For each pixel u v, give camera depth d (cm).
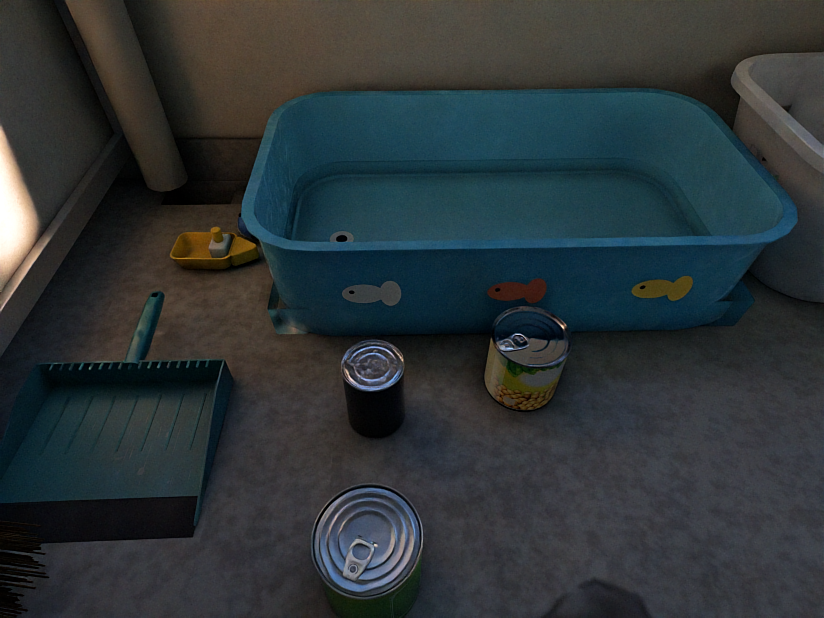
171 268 89.7
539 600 55.4
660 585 56.5
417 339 79.4
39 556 58.2
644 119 96.9
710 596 55.9
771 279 85.9
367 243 65.1
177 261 87.1
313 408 71.0
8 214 70.3
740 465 65.9
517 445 67.4
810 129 95.5
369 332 78.7
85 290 86.0
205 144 101.6
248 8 85.8
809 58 88.8
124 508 61.2
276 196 82.5
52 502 61.6
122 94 84.7
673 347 78.6
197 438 67.5
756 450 67.3
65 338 79.1
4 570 49.9
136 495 62.4
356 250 64.3
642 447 67.4
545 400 70.1
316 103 92.6
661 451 67.1
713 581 56.8
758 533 60.3
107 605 55.0
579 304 75.2
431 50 91.2
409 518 49.4
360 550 47.6
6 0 71.4
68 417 69.6
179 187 99.0
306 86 95.1
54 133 80.0
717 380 74.6
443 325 77.9
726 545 59.4
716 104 100.2
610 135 99.3
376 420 64.1
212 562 57.7
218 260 86.7
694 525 60.8
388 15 87.0
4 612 54.6
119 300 84.5
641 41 91.4
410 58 92.1
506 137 98.9
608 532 60.2
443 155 101.1
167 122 92.7
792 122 73.7
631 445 67.6
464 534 59.8
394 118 95.6
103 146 92.9
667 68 94.9
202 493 62.1
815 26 90.8
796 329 81.2
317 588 56.0
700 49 92.7
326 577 45.9
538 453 66.7
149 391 72.4
